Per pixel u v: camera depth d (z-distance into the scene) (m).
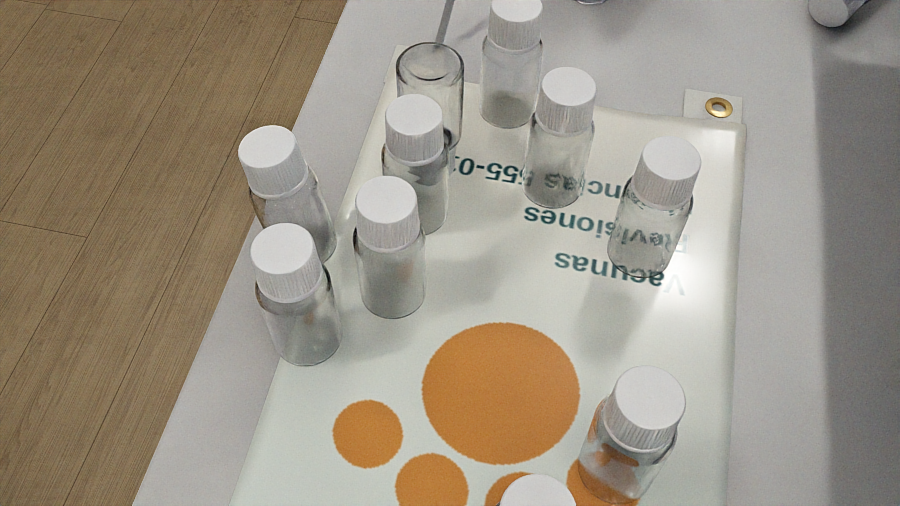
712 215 0.542
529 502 0.346
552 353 0.485
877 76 0.614
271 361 0.481
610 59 0.620
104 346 1.491
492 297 0.506
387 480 0.443
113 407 1.427
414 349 0.486
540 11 0.512
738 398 0.472
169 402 1.434
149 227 1.634
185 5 1.990
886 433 0.461
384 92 0.597
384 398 0.469
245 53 1.903
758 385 0.476
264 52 1.906
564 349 0.487
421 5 0.651
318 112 0.588
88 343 1.494
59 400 1.433
